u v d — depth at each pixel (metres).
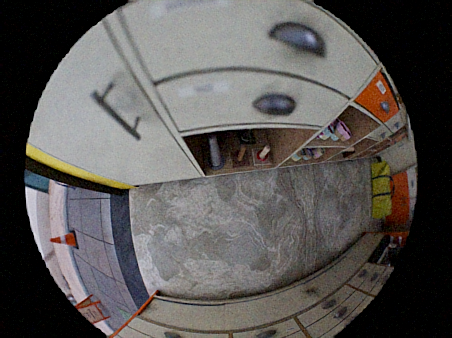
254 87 0.161
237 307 0.431
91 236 0.665
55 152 0.115
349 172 0.777
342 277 0.300
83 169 0.300
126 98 0.130
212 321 0.320
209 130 0.278
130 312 0.419
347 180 0.758
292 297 0.387
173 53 0.087
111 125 0.172
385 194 0.426
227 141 0.755
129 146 0.269
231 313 0.379
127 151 0.291
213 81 0.146
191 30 0.060
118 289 0.519
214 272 0.637
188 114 0.213
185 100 0.176
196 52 0.094
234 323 0.289
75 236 0.619
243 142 0.733
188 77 0.132
